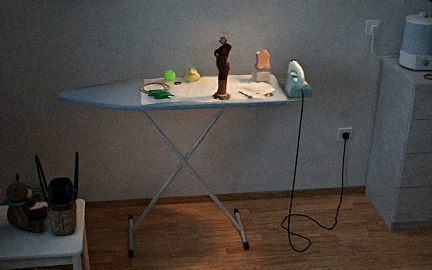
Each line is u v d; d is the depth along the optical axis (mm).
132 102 2923
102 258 3254
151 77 3383
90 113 3429
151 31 3270
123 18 3221
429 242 3422
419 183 3370
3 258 2526
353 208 3728
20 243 2607
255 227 3532
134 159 3590
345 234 3481
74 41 3240
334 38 3421
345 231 3508
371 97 3613
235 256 3284
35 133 3439
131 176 3637
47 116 3404
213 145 3617
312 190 3829
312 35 3397
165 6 3222
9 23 3156
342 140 3705
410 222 3521
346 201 3799
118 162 3585
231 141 3621
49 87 3333
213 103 2933
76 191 2616
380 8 3379
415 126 3208
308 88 3017
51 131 3446
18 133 3426
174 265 3208
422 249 3363
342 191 3820
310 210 3702
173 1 3215
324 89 3551
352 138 3718
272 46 3395
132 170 3620
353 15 3377
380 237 3459
